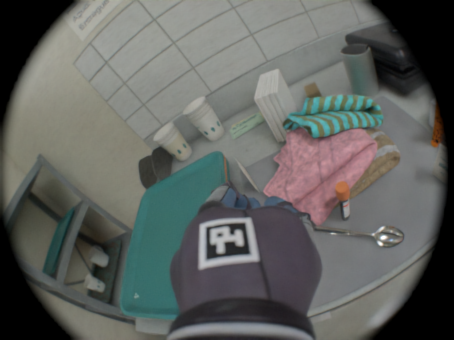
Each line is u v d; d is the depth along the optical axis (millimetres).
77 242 916
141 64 508
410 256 145
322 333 670
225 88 577
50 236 757
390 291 592
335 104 273
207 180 447
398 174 220
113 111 601
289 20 443
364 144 216
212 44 493
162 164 596
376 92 340
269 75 405
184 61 521
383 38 262
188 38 475
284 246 80
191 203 425
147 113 619
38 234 685
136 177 801
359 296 166
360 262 190
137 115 619
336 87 442
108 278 757
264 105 368
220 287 65
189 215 404
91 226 1031
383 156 220
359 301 676
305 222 147
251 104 617
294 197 268
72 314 611
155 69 526
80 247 919
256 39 488
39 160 569
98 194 853
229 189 152
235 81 564
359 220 227
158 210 479
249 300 58
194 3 402
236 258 74
